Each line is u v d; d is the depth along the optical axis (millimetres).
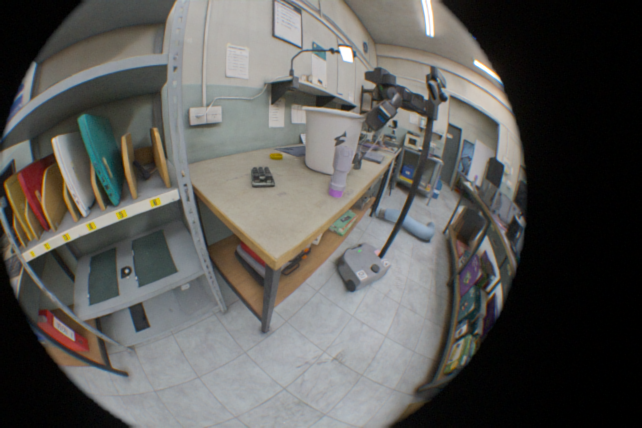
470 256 443
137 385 219
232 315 785
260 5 541
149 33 344
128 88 329
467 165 1927
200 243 514
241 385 403
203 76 628
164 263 565
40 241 119
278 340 650
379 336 549
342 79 1399
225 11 475
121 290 404
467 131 1753
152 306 649
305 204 456
